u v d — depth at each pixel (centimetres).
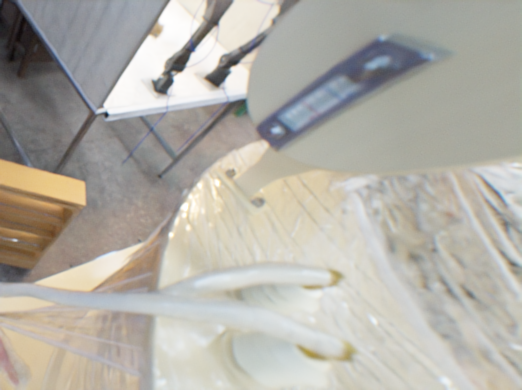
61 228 175.5
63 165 199.0
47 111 297.1
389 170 42.9
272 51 48.1
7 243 191.8
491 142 39.7
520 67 38.7
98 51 156.8
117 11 144.4
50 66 333.4
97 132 300.6
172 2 253.6
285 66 47.3
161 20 233.8
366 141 43.5
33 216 170.5
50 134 282.8
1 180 152.8
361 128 43.5
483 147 39.9
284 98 47.8
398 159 42.4
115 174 278.7
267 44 48.4
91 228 242.6
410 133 41.7
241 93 210.1
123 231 249.3
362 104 43.2
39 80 317.0
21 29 299.1
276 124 46.6
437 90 40.5
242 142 353.0
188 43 167.3
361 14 42.8
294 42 46.4
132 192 273.1
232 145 345.6
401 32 41.4
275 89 48.4
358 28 42.9
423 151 41.5
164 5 128.0
